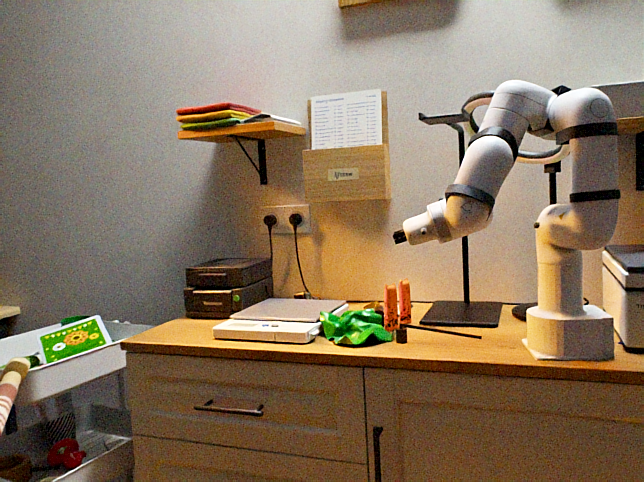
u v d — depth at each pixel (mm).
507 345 1120
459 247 1519
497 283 1494
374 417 1121
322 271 1669
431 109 1508
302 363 1168
